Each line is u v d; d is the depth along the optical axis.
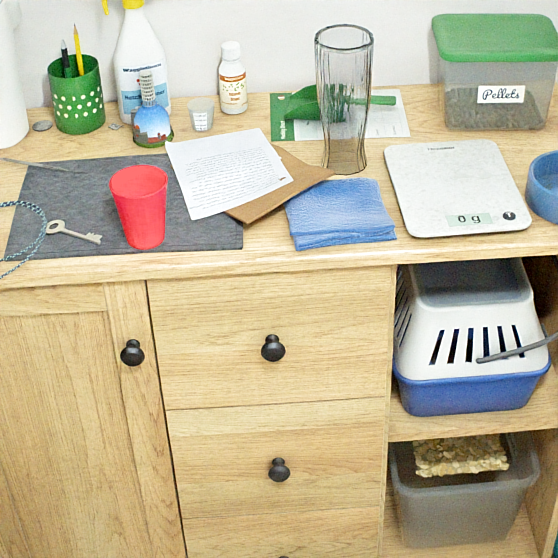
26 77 1.715
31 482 1.669
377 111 1.675
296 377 1.543
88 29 1.670
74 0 1.637
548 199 1.417
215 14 1.668
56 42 1.680
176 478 1.666
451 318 1.589
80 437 1.609
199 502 1.705
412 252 1.400
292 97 1.695
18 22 1.616
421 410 1.685
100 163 1.579
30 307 1.436
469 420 1.692
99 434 1.607
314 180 1.452
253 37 1.697
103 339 1.489
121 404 1.569
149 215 1.371
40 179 1.552
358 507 1.738
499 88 1.568
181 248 1.411
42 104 1.748
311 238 1.405
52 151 1.619
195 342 1.491
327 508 1.732
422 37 1.713
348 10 1.677
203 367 1.521
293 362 1.525
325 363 1.529
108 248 1.417
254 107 1.697
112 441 1.618
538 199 1.432
